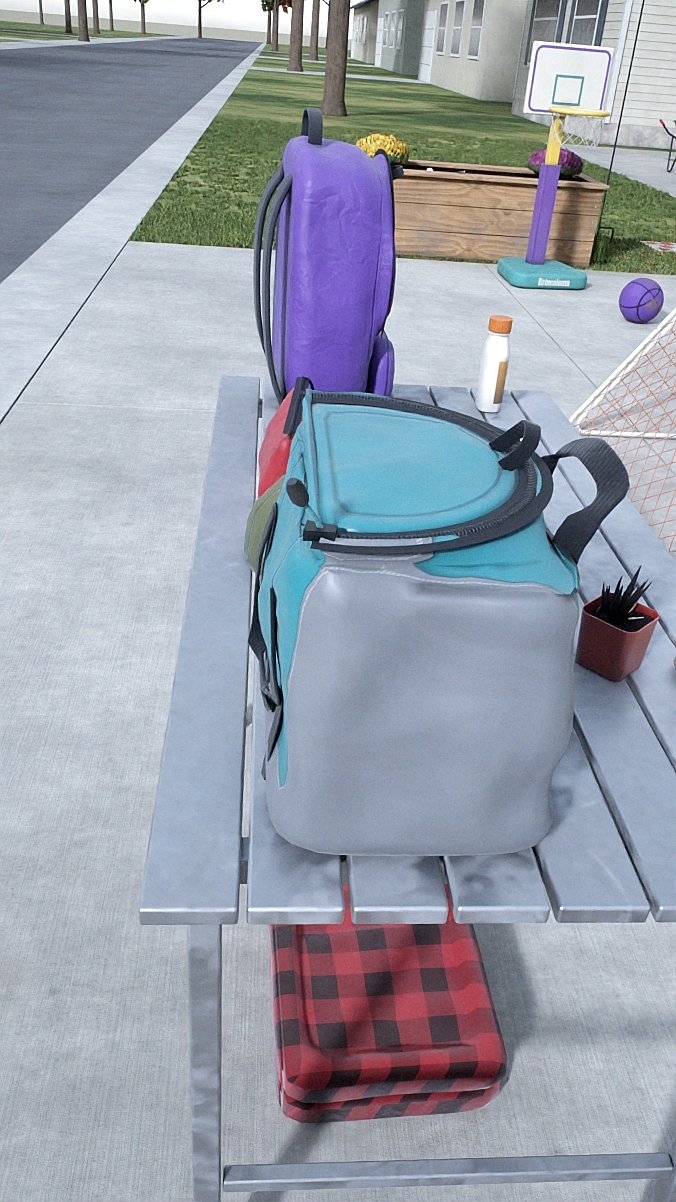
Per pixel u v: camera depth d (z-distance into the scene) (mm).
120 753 1717
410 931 1308
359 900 617
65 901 1422
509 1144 1155
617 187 10066
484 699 570
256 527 964
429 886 632
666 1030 1307
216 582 958
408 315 4646
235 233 6112
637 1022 1315
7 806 1582
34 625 2055
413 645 560
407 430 688
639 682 859
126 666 1950
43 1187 1073
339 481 598
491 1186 1110
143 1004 1282
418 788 605
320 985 1229
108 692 1870
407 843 622
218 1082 795
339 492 584
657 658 896
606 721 804
